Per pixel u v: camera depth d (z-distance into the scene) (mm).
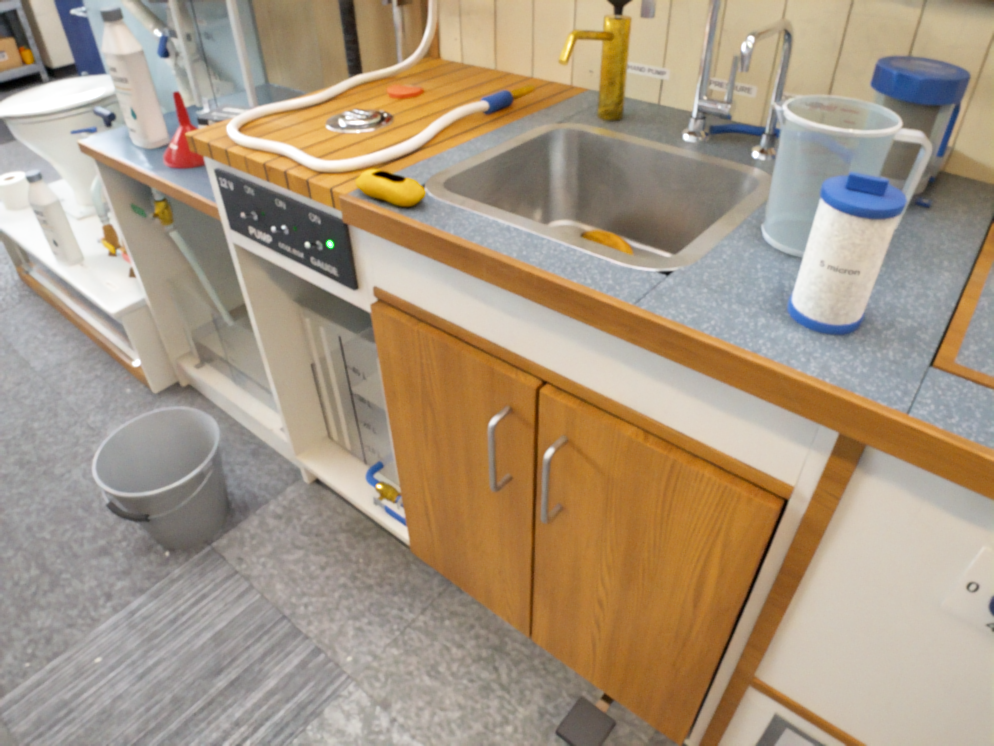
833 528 635
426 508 1157
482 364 839
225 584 1422
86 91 2046
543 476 803
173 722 1189
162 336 1831
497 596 1154
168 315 1819
